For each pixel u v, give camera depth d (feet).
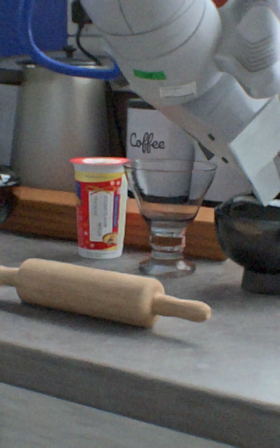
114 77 1.956
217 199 3.710
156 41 1.698
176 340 2.282
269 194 2.334
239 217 2.654
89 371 2.103
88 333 2.323
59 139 3.941
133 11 1.614
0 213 3.256
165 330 2.363
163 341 2.271
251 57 1.784
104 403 2.093
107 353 2.170
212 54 1.809
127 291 2.345
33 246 3.358
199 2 1.719
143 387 2.025
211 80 1.857
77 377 2.125
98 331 2.342
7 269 2.621
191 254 3.231
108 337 2.294
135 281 2.362
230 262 3.167
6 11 4.601
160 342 2.263
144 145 3.857
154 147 3.840
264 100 1.862
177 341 2.274
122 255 3.240
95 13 1.652
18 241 3.441
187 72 1.795
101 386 2.090
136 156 3.894
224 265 3.119
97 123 4.032
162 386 2.001
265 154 1.984
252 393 1.932
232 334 2.342
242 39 1.810
